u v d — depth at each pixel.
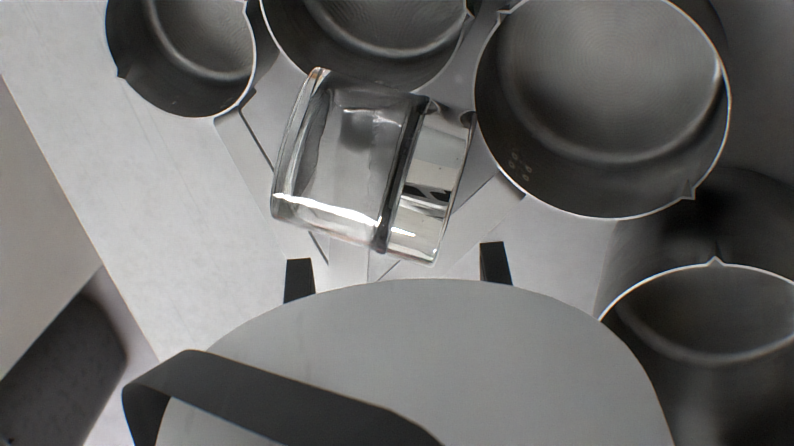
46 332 1.668
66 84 0.369
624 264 0.281
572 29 0.293
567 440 0.111
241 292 0.392
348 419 0.099
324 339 0.127
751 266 0.251
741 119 0.289
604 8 0.286
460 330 0.126
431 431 0.110
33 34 0.362
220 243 0.382
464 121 0.262
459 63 0.312
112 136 0.374
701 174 0.269
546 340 0.127
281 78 0.336
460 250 0.302
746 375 0.322
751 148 0.292
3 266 1.318
